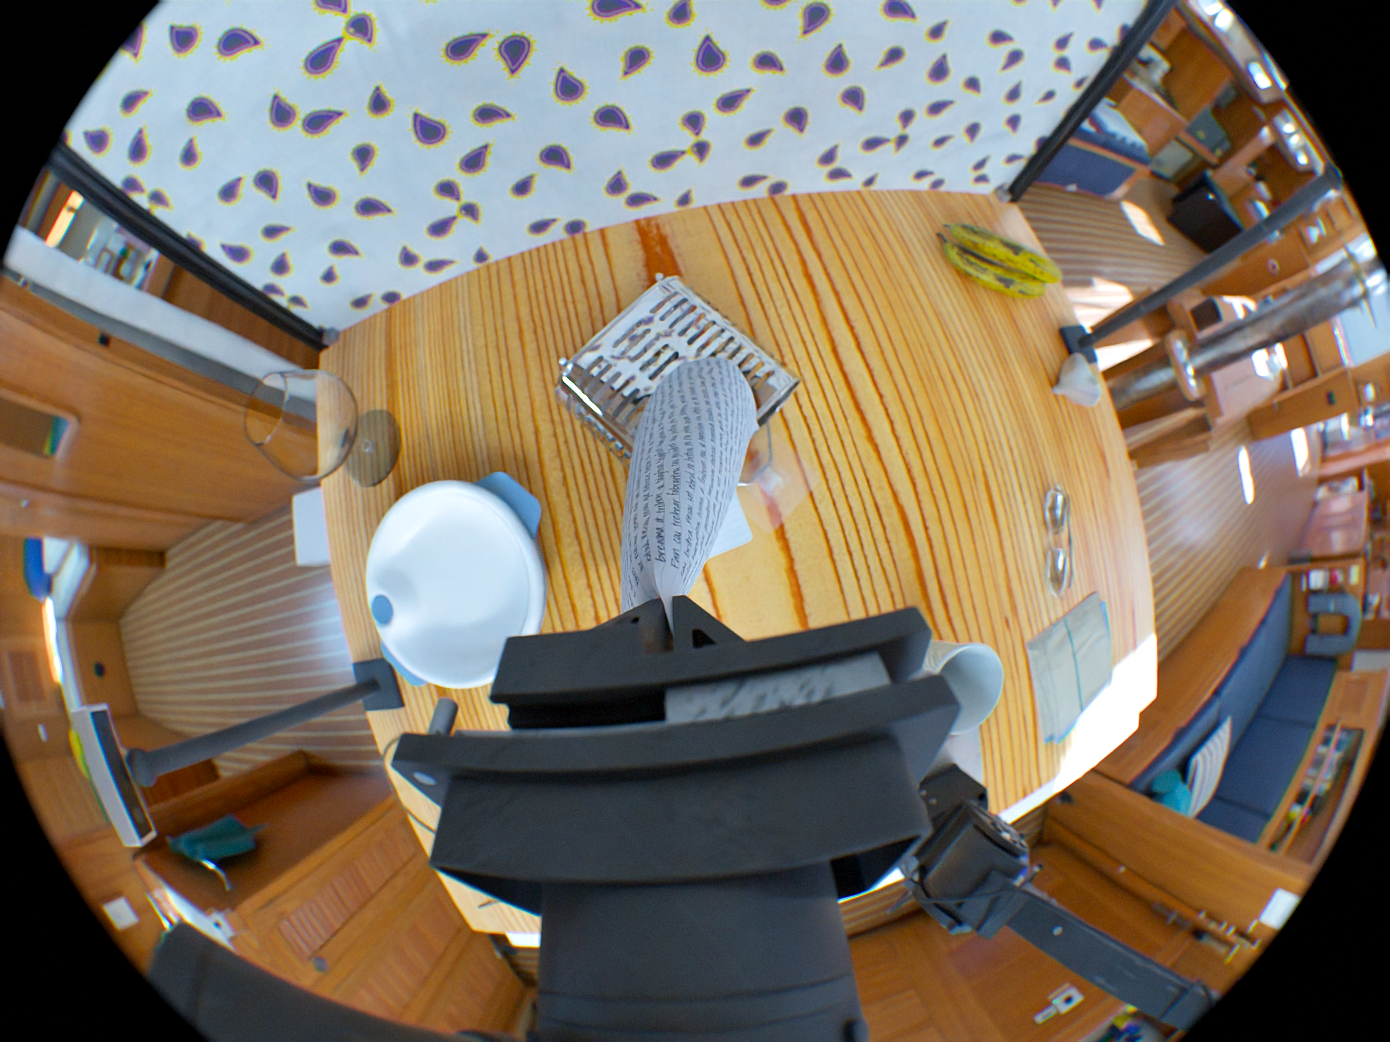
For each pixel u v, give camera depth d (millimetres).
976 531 427
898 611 81
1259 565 1154
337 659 1134
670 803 59
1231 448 1239
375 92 187
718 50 254
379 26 130
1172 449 638
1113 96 943
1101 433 443
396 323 457
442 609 400
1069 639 404
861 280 461
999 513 430
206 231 193
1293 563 1076
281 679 1117
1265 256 684
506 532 401
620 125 324
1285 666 651
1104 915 490
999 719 401
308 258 317
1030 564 423
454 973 676
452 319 456
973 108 318
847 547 426
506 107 263
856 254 466
